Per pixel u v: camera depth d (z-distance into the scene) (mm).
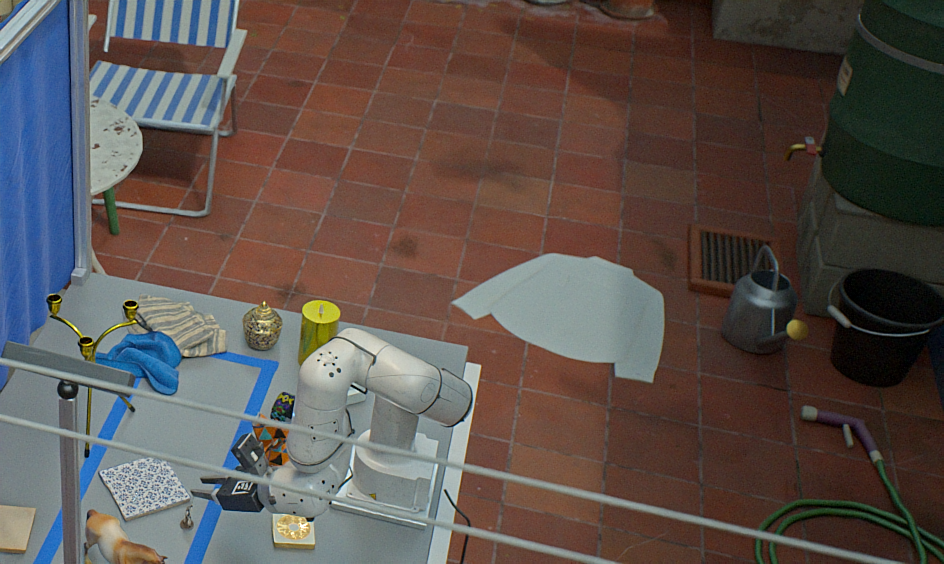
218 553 2269
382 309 4241
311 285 4349
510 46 5865
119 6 5002
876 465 3633
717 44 5882
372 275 4397
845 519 3473
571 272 4400
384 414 2271
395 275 4397
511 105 5398
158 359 2685
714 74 5636
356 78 5602
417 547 2281
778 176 4932
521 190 4848
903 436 3740
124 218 4688
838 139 4000
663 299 4285
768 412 3826
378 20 6094
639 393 3896
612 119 5301
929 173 3800
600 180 4907
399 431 2277
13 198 2513
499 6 6227
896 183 3868
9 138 2441
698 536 3422
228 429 2532
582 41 5907
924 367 3998
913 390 3908
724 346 4081
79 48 2641
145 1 4981
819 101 5431
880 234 4000
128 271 4416
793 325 3752
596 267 4419
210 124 4564
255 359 2709
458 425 2546
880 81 3795
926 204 3860
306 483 2114
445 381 2060
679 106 5394
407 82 5571
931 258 3986
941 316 3819
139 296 2864
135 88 4853
